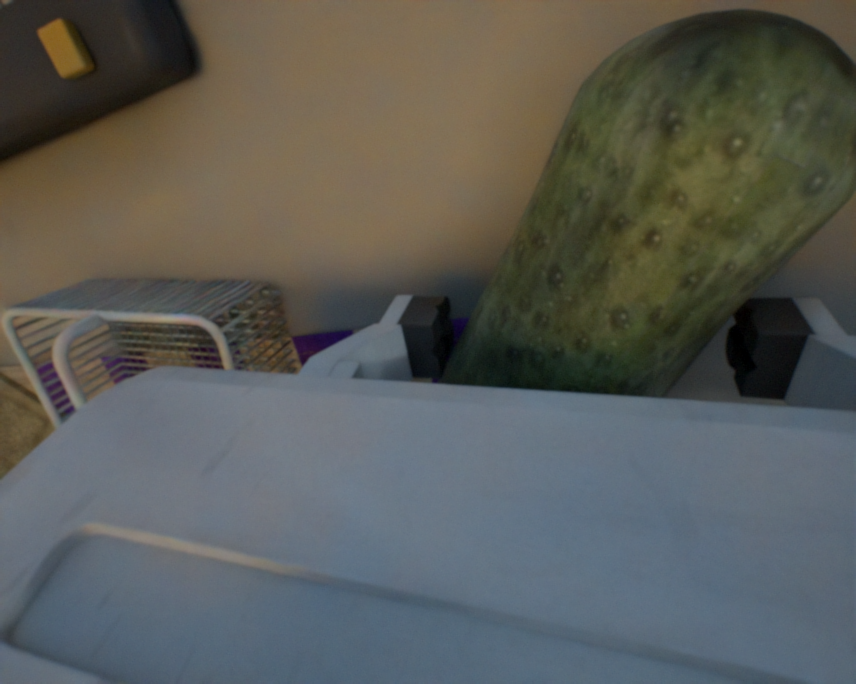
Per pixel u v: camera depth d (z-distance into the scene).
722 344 0.139
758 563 0.051
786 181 0.074
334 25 0.129
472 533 0.059
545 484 0.063
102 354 0.200
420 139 0.136
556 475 0.064
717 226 0.079
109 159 0.167
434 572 0.056
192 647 0.056
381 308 0.164
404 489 0.066
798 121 0.071
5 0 0.129
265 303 0.162
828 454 0.060
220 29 0.137
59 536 0.069
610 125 0.084
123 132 0.161
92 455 0.083
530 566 0.055
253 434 0.081
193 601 0.060
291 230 0.160
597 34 0.114
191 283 0.174
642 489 0.060
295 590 0.059
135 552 0.068
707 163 0.075
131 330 0.202
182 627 0.058
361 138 0.140
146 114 0.155
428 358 0.124
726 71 0.073
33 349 0.226
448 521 0.061
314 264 0.164
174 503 0.071
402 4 0.122
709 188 0.076
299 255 0.164
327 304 0.169
